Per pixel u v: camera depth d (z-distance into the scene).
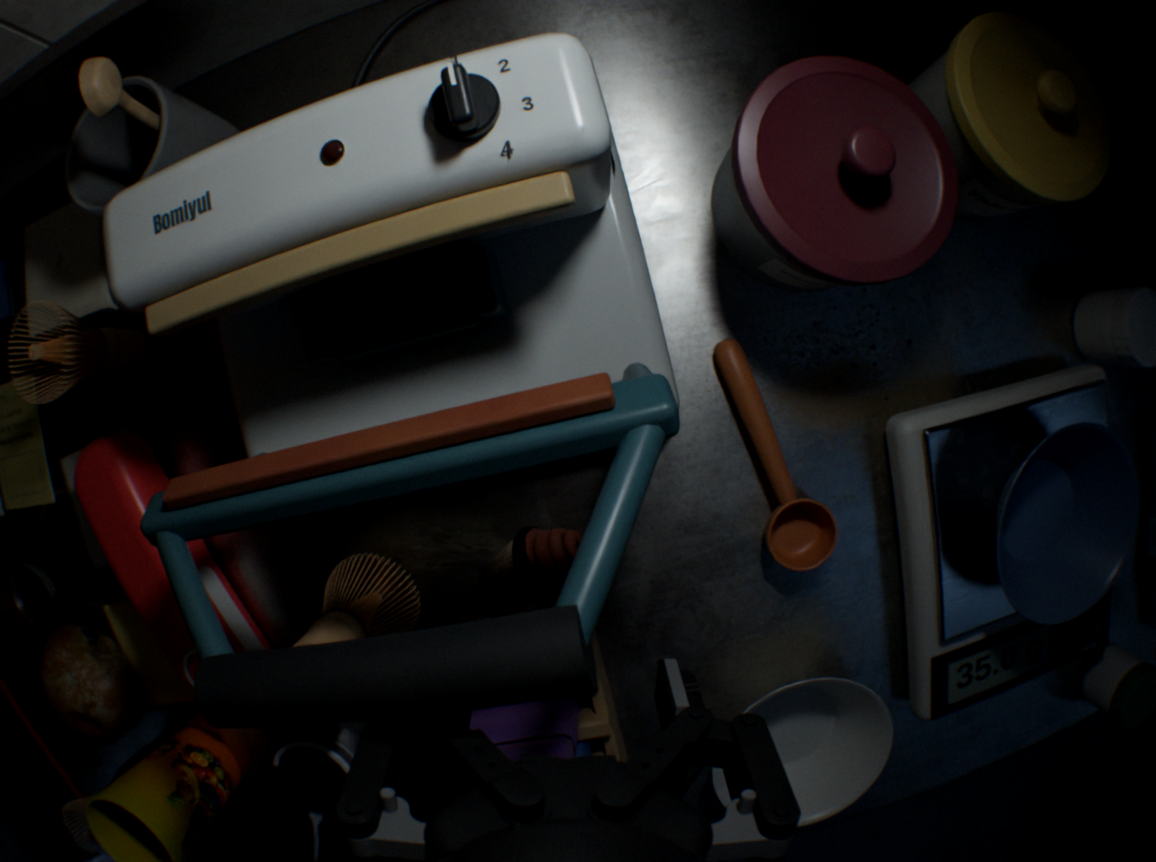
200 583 0.233
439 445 0.232
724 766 0.218
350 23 0.370
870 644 0.399
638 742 0.415
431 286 0.350
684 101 0.367
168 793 0.347
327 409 0.360
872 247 0.269
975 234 0.366
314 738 0.422
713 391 0.387
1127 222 0.354
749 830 0.172
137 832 0.354
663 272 0.380
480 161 0.231
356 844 0.165
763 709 0.405
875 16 0.351
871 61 0.356
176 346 0.400
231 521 0.241
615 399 0.234
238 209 0.236
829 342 0.380
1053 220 0.360
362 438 0.236
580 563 0.207
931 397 0.380
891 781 0.411
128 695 0.408
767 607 0.400
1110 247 0.358
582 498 0.397
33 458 0.416
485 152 0.230
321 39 0.372
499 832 0.142
